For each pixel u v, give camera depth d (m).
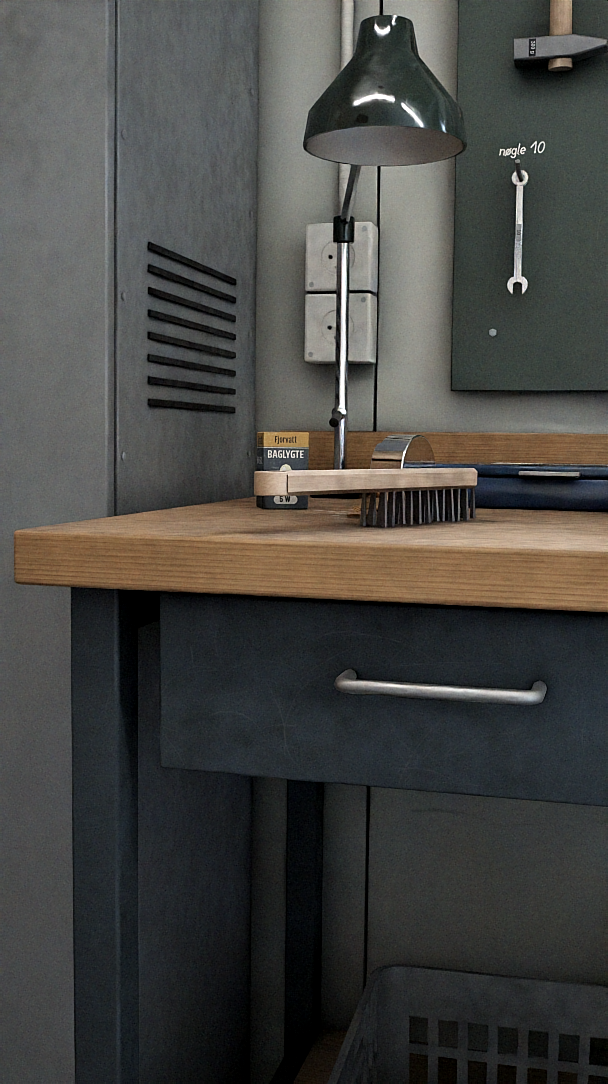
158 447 1.194
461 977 1.312
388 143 1.126
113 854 0.871
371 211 1.461
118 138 1.075
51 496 1.098
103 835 0.872
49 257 1.080
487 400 1.442
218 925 1.431
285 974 1.489
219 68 1.332
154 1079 1.239
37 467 1.099
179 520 0.958
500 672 0.785
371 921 1.533
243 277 1.442
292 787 1.466
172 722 0.849
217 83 1.327
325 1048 1.469
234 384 1.423
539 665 0.778
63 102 1.064
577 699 0.773
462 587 0.758
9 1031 1.155
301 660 0.820
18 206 1.084
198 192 1.280
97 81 1.054
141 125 1.124
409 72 1.007
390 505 0.905
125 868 0.882
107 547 0.820
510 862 1.479
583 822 1.451
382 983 1.318
